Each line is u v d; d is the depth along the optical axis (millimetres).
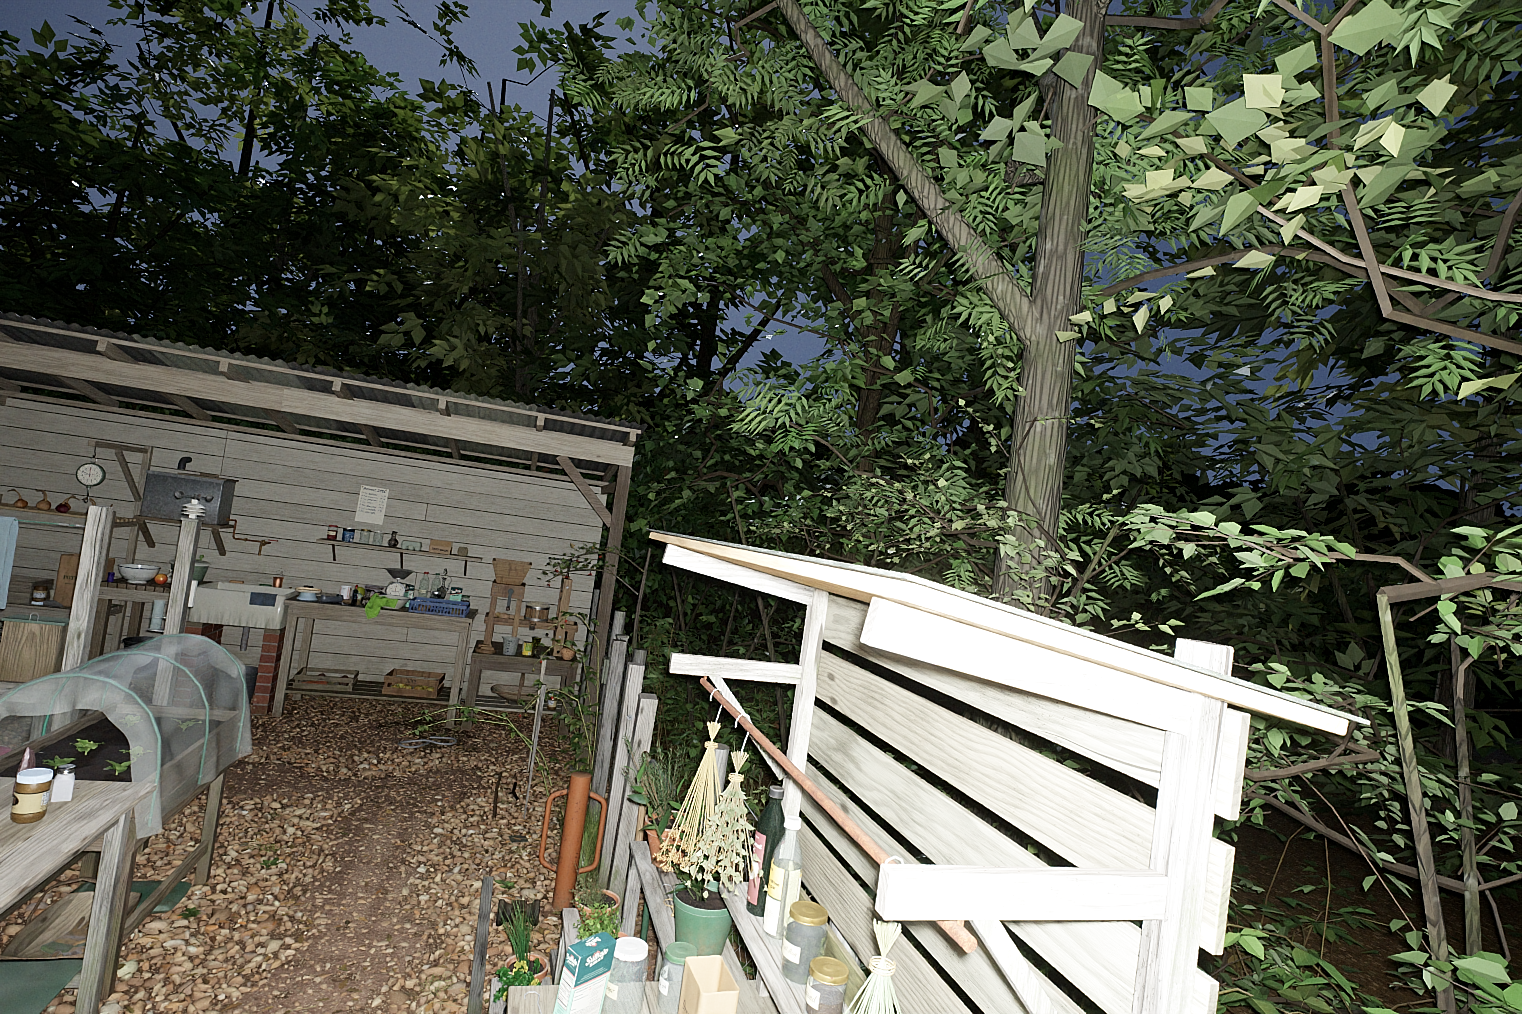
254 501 6226
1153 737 828
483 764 5365
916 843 1243
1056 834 945
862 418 7390
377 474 6475
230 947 2940
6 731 4736
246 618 5694
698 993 1402
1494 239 2987
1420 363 3375
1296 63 1817
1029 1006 700
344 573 6409
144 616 6021
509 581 6417
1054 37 2277
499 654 6172
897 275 5948
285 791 4439
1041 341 3279
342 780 4718
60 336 4807
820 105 9537
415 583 6560
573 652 6328
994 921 688
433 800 4611
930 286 5273
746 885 1704
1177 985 732
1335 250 2251
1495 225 3188
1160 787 767
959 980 1086
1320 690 1742
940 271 5573
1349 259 2242
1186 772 741
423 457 6589
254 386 4943
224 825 3935
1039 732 1001
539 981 2327
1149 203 3431
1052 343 3257
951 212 3452
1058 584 2616
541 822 4514
